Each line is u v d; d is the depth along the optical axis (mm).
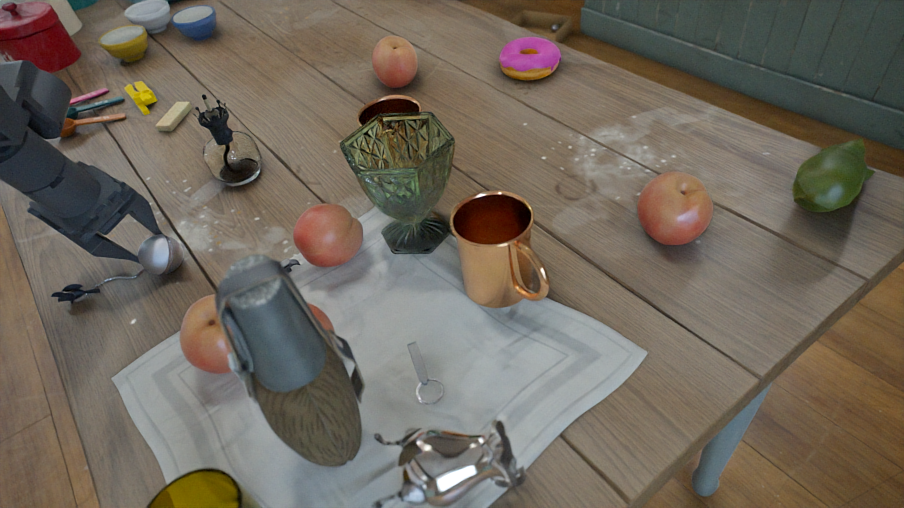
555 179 801
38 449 1545
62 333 709
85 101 1122
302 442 462
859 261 643
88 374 660
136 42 1192
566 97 942
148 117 1055
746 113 2191
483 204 649
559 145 854
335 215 683
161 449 581
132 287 750
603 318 629
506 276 618
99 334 700
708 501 1254
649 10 2441
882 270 636
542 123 899
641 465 514
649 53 2532
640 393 562
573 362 594
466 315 653
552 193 782
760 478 1275
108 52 1203
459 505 507
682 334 603
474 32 1143
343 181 856
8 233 2207
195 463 566
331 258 691
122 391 636
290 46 1195
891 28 1814
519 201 628
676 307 628
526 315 642
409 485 455
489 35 1126
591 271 677
